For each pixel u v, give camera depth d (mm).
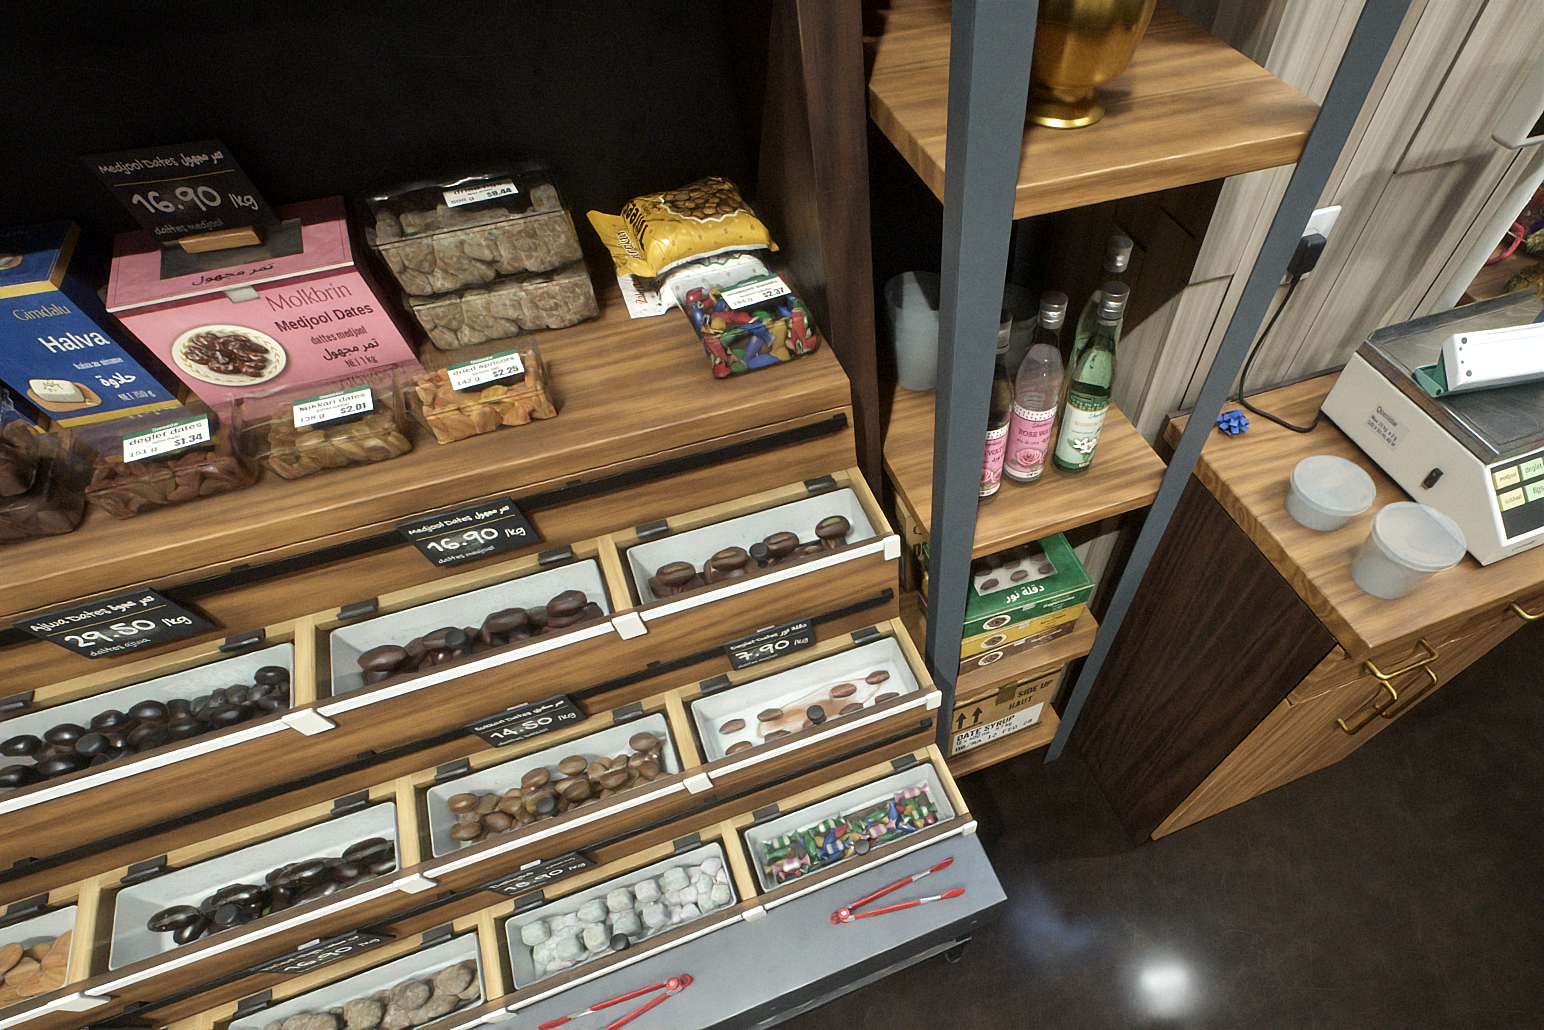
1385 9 528
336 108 678
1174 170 574
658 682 853
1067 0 497
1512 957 1565
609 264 854
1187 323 919
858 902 889
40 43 582
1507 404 872
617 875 958
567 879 900
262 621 723
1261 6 662
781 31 587
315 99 668
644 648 791
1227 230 818
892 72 627
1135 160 559
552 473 713
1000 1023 1473
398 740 758
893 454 977
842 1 545
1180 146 572
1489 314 965
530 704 770
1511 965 1556
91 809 670
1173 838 1681
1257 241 850
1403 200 886
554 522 762
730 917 881
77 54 594
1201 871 1643
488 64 694
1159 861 1652
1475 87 786
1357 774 1775
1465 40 737
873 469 964
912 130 575
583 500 753
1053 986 1512
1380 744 1819
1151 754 1433
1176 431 1023
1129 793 1592
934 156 554
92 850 701
